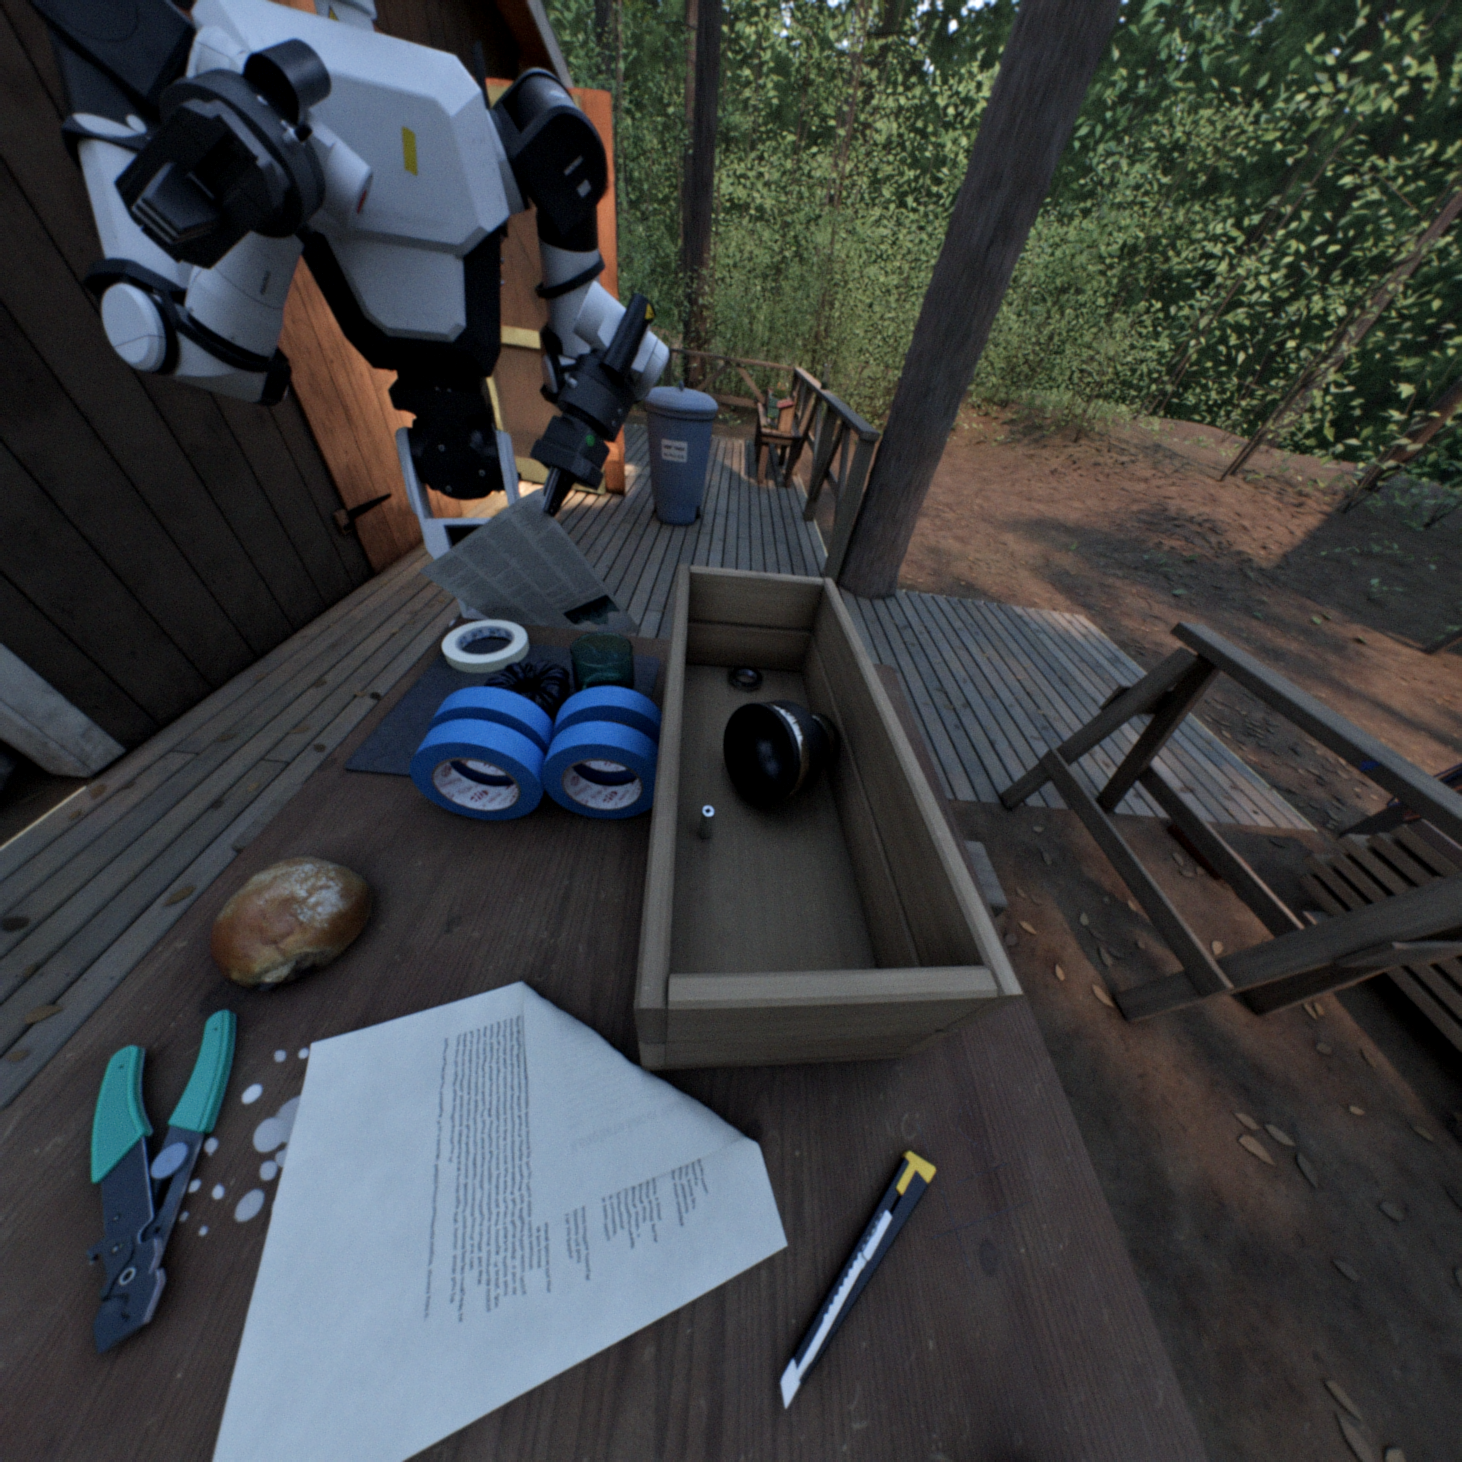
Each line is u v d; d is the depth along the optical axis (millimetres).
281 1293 236
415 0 2053
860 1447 225
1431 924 744
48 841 1109
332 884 353
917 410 2101
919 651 2370
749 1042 273
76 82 404
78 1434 200
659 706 636
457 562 649
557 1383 228
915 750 636
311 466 1834
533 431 3325
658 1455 217
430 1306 240
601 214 2510
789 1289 262
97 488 1195
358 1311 236
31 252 1028
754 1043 276
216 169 321
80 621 1191
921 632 2523
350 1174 272
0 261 985
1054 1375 249
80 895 1029
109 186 431
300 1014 329
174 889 1067
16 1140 263
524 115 550
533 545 669
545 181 559
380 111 452
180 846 1145
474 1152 288
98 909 1016
